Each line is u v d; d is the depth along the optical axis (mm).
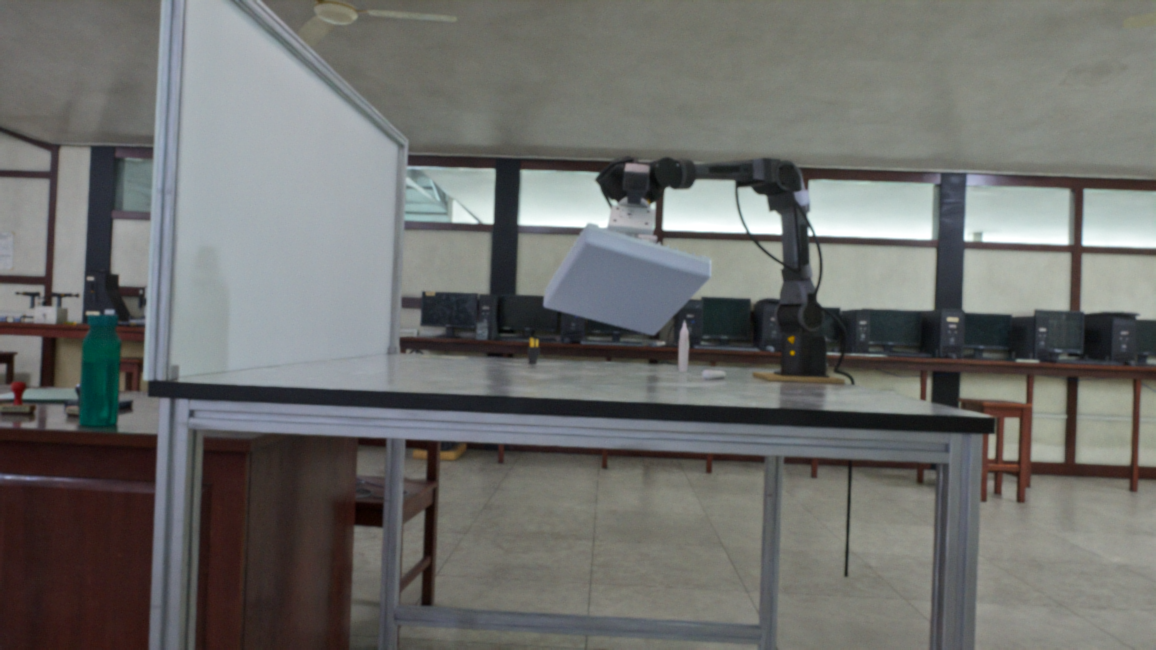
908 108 4916
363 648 2264
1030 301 5821
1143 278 5792
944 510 948
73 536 1501
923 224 8723
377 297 1915
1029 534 3943
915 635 2531
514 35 4325
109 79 5025
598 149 5736
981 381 5827
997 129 5132
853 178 5859
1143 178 5742
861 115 5037
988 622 2673
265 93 1258
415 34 4360
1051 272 5818
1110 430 5787
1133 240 9294
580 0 3984
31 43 4629
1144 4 3788
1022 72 4442
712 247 5914
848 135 5323
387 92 5033
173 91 968
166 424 973
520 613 2016
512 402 948
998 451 4966
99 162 6070
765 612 1968
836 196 7218
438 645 2308
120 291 6057
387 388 990
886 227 9075
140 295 5595
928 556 3470
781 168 1485
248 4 1153
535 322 5758
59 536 1502
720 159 5807
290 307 1392
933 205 5947
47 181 6113
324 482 1914
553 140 5622
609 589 2867
